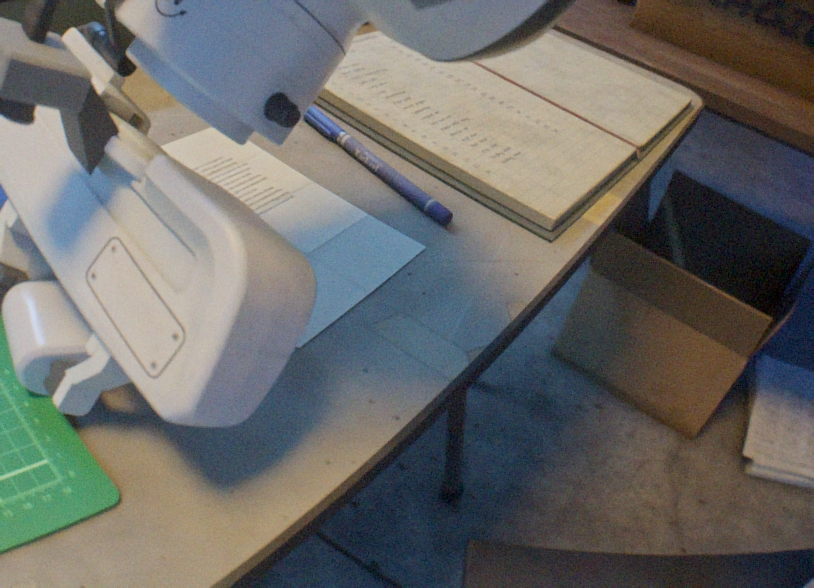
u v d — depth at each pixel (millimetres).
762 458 1073
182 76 239
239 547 189
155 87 497
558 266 435
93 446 205
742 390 1330
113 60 285
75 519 166
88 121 216
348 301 350
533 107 634
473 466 1011
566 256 448
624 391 1243
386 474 948
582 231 483
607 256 1224
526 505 947
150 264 210
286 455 241
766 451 1093
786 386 1297
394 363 316
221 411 191
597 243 495
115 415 225
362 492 898
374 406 285
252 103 242
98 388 211
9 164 256
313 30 254
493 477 995
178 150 430
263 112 247
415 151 516
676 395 1175
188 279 206
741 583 363
